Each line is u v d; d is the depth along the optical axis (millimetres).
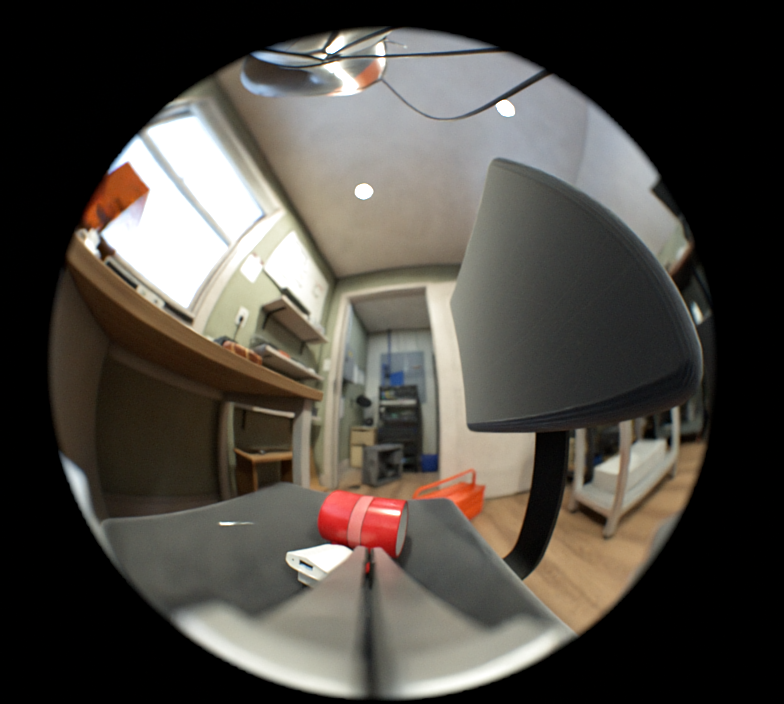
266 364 977
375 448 1521
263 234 778
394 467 1737
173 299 317
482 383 254
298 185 806
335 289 2004
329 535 118
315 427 1434
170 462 221
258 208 652
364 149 570
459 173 699
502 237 142
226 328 655
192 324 430
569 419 76
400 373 2669
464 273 291
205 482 363
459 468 998
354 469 1983
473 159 524
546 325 107
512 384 169
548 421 103
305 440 446
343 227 1349
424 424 2636
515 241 121
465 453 1026
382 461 1738
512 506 606
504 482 821
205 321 504
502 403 189
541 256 90
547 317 104
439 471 1107
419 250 1631
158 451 180
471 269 257
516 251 125
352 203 1091
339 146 517
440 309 1486
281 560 71
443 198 985
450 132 336
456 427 1120
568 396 80
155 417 212
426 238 1465
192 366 218
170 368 262
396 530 112
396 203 1099
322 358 1671
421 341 3152
